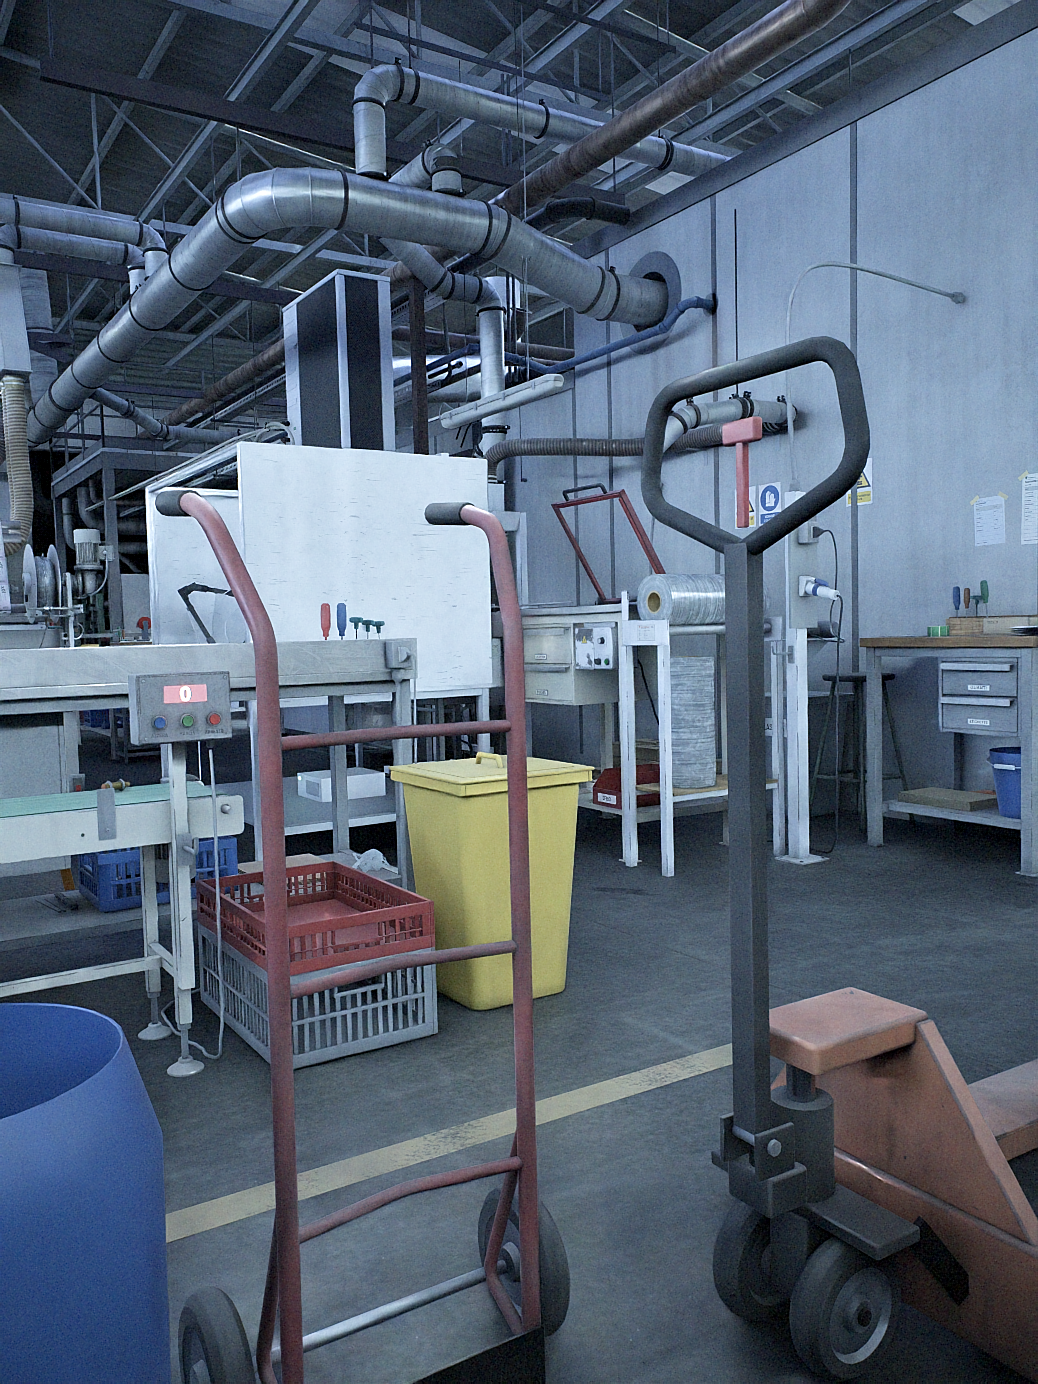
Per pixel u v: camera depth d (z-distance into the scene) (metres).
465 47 9.897
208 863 3.561
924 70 5.056
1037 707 4.131
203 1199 1.931
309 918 2.933
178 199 13.462
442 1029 2.712
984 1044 2.535
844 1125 1.618
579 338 7.407
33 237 7.235
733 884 1.426
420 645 4.642
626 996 2.917
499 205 6.682
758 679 1.392
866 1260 1.424
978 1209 1.434
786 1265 1.489
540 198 6.430
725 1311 1.581
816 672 5.799
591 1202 1.884
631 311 6.594
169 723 2.333
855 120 5.396
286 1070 1.223
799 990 2.931
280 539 4.286
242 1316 1.600
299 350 8.316
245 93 7.999
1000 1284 1.402
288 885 3.076
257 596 1.212
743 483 1.384
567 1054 2.533
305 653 3.281
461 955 1.359
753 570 1.380
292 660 3.261
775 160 5.839
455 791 2.735
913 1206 1.509
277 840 1.206
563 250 6.287
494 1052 2.556
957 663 4.364
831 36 9.369
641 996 2.914
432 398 11.136
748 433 1.368
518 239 6.112
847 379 1.230
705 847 4.824
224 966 2.774
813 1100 1.475
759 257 5.986
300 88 10.508
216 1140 2.154
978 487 4.941
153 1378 1.002
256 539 4.227
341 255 11.958
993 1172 1.413
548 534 7.846
